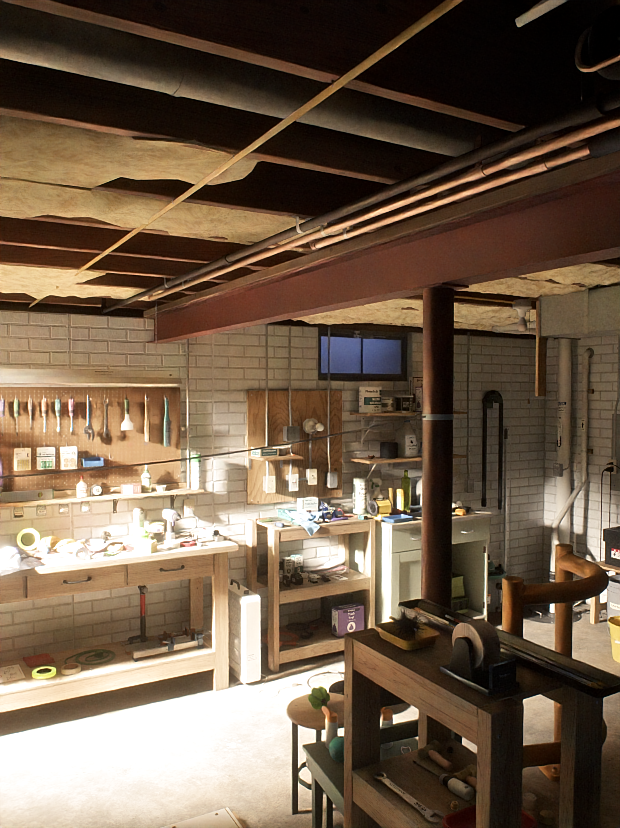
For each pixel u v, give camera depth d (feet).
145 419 14.254
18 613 13.308
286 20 3.476
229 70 3.953
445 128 4.774
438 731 6.175
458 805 5.158
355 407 17.058
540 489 20.395
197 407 15.032
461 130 4.835
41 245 7.926
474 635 4.764
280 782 10.405
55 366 13.530
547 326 11.735
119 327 14.135
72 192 5.697
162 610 14.750
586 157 4.899
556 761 8.846
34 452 13.302
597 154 4.356
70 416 13.713
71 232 8.083
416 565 15.986
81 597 13.897
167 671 13.098
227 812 9.362
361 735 5.755
